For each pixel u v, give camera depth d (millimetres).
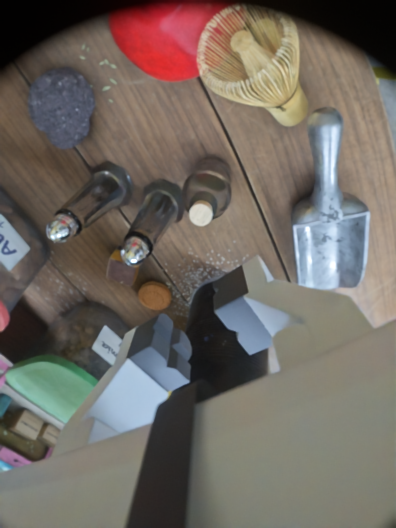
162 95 213
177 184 264
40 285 385
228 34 140
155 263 332
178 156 246
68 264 352
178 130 231
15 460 1983
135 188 272
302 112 189
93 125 235
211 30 129
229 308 62
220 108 215
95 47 190
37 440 2729
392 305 324
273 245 296
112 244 322
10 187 286
